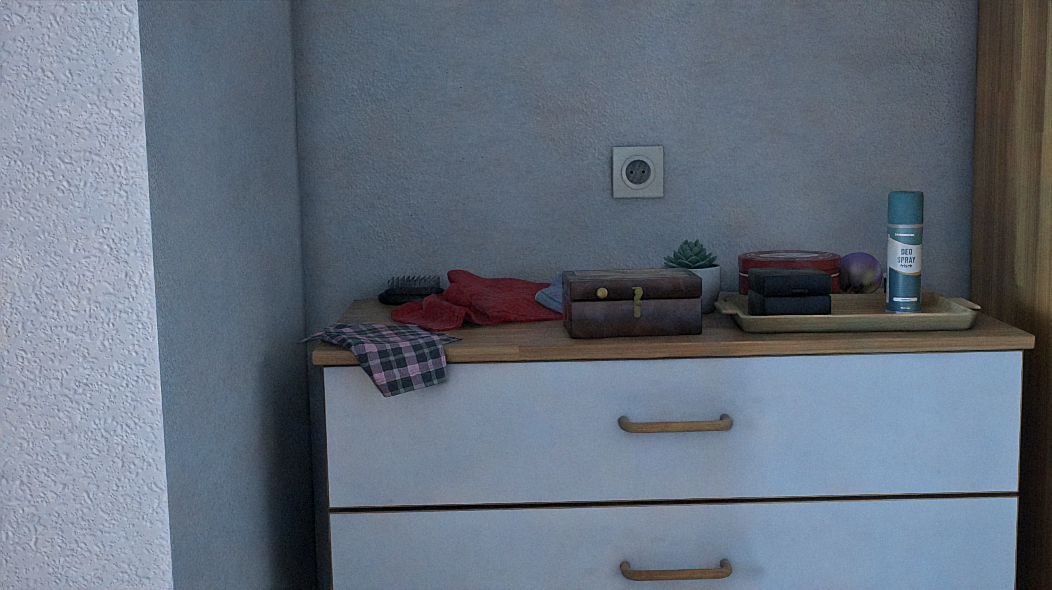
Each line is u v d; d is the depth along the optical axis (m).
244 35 1.645
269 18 1.821
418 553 1.672
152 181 1.207
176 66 1.304
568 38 2.026
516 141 2.047
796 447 1.659
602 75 2.034
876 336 1.646
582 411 1.649
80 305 1.208
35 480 1.231
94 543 1.240
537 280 2.078
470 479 1.660
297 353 1.994
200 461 1.367
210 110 1.448
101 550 1.241
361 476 1.657
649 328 1.677
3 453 1.227
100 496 1.234
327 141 2.043
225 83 1.528
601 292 1.650
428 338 1.642
